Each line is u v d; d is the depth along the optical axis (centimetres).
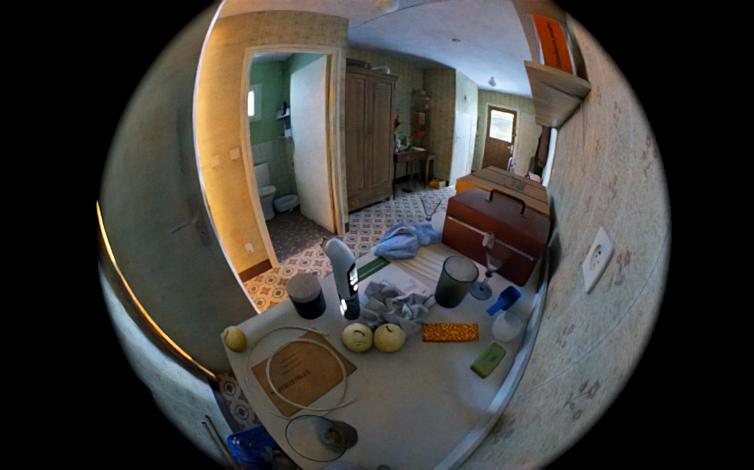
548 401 7.9
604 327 6.7
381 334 30.1
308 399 21.6
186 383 28.4
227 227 123.4
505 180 85.5
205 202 44.0
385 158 262.8
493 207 51.3
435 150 368.5
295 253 193.8
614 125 7.7
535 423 6.4
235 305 65.1
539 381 13.3
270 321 35.1
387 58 231.4
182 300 44.7
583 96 18.3
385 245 56.9
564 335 15.2
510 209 51.0
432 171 394.6
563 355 12.1
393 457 12.9
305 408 19.6
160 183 27.7
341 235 225.3
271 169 271.6
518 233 41.0
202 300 52.6
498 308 35.6
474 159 475.8
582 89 15.5
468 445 11.5
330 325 36.6
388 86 207.9
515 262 43.7
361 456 12.9
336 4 66.9
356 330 30.2
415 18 97.6
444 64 241.3
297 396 21.7
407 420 19.7
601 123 12.8
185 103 22.8
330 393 23.7
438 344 33.1
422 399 23.2
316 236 222.2
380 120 226.8
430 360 30.1
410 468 10.5
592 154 20.8
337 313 39.5
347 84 169.7
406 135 302.0
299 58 162.8
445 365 28.9
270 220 253.8
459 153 370.6
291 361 27.8
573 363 8.8
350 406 21.9
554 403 6.6
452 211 55.1
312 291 34.8
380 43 173.7
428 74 292.5
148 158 19.6
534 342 25.3
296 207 289.7
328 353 30.6
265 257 161.8
